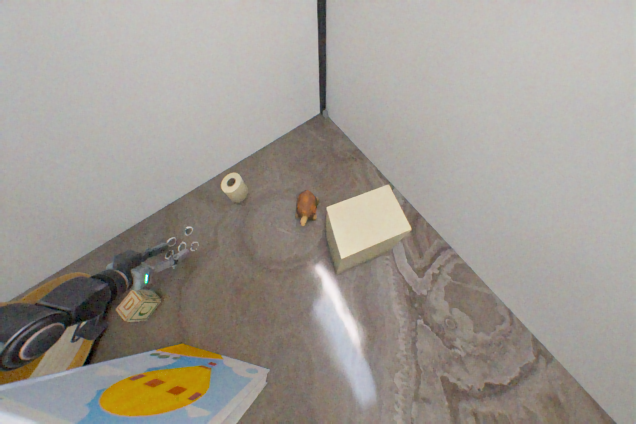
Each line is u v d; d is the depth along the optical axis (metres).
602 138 0.169
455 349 0.307
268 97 0.453
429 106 0.296
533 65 0.185
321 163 0.507
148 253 0.326
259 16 0.340
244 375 0.254
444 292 0.348
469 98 0.244
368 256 0.326
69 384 0.157
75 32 0.226
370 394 0.282
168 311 0.340
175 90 0.324
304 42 0.428
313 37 0.435
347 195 0.456
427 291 0.350
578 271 0.226
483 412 0.271
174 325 0.329
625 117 0.154
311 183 0.475
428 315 0.331
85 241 0.377
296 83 0.482
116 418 0.135
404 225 0.272
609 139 0.166
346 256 0.252
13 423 0.118
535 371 0.292
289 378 0.292
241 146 0.487
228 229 0.416
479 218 0.306
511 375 0.290
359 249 0.256
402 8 0.266
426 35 0.255
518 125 0.214
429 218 0.408
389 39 0.304
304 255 0.386
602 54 0.151
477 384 0.286
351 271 0.369
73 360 0.304
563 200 0.209
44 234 0.326
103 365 0.196
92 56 0.245
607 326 0.225
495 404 0.275
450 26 0.228
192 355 0.276
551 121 0.191
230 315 0.335
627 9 0.135
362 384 0.288
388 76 0.337
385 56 0.325
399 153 0.399
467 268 0.369
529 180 0.228
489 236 0.305
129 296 0.314
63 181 0.300
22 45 0.209
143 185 0.385
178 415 0.153
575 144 0.184
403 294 0.348
